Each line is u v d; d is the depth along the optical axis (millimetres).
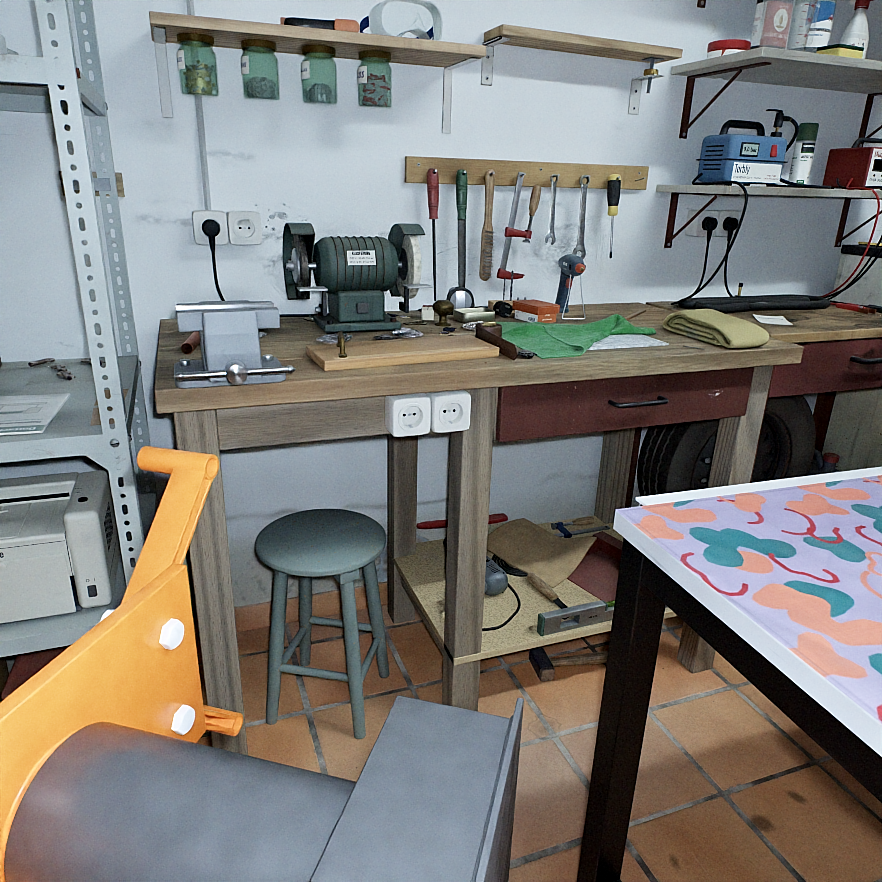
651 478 2105
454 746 400
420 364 1242
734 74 1789
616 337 1494
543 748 1558
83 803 389
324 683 1740
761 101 1944
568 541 1956
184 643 554
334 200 1634
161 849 371
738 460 1601
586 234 1895
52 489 1276
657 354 1370
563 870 1281
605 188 1848
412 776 379
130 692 494
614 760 932
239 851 365
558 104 1744
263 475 1807
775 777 1500
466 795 368
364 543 1520
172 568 539
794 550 767
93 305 1022
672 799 1437
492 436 1345
